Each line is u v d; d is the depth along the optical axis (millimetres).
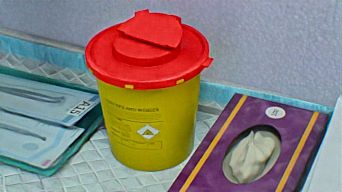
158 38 774
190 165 731
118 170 834
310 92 834
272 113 808
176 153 821
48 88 966
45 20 980
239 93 846
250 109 817
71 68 983
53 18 970
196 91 793
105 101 789
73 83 994
